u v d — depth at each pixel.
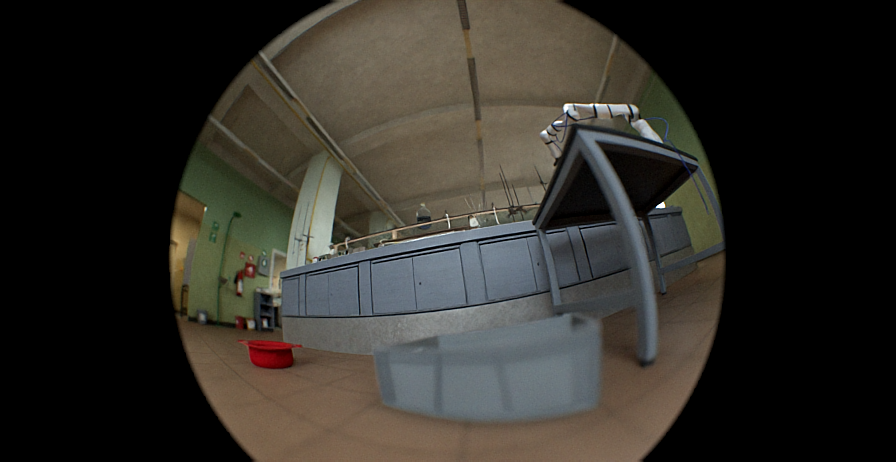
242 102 1.125
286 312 1.688
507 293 1.382
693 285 0.532
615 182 0.386
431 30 1.389
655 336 0.260
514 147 4.259
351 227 6.055
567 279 1.320
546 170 5.140
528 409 0.310
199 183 1.187
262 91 1.157
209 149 1.204
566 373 0.297
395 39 1.457
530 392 0.321
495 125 3.572
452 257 1.519
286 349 0.725
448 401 0.396
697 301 0.318
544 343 0.337
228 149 1.764
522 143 4.106
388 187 5.335
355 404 0.444
